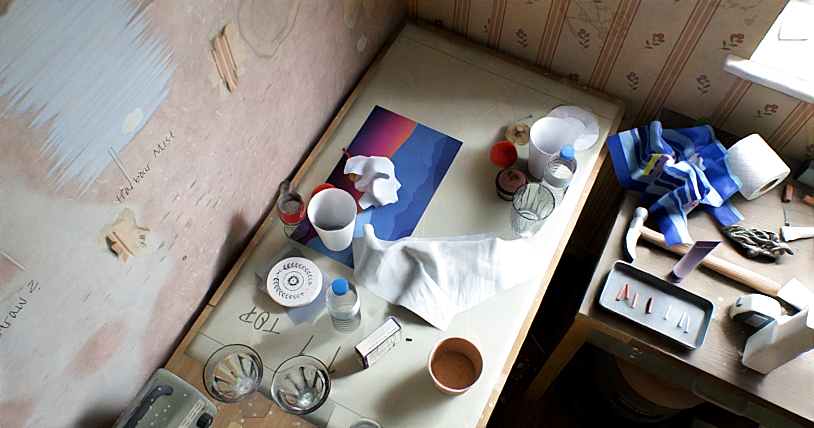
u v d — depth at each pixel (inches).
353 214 50.41
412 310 49.35
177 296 47.07
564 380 79.29
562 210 54.46
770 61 51.59
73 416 41.25
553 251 52.80
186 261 46.13
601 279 51.81
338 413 46.90
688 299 51.00
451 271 51.40
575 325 55.67
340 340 49.26
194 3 35.17
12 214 29.72
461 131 57.76
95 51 30.14
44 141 29.64
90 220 34.84
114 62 31.54
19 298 32.41
